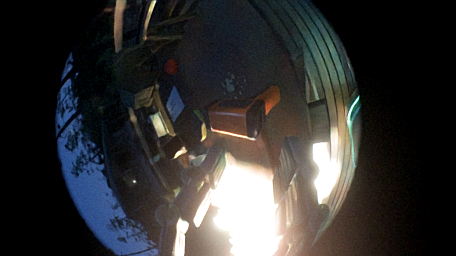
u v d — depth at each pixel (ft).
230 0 0.600
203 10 0.821
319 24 1.037
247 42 0.723
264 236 1.647
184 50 1.298
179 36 3.371
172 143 2.190
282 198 0.223
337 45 0.860
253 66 0.785
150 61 4.007
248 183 1.282
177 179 10.219
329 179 2.100
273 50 0.611
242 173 1.297
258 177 1.111
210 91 1.267
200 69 1.237
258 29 0.607
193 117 1.579
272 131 0.880
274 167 0.958
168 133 8.134
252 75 0.826
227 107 0.535
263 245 1.748
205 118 0.605
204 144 1.858
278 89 0.677
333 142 1.914
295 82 0.590
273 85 0.729
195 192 0.210
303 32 1.619
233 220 2.484
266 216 1.241
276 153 0.917
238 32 0.729
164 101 2.512
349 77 0.900
